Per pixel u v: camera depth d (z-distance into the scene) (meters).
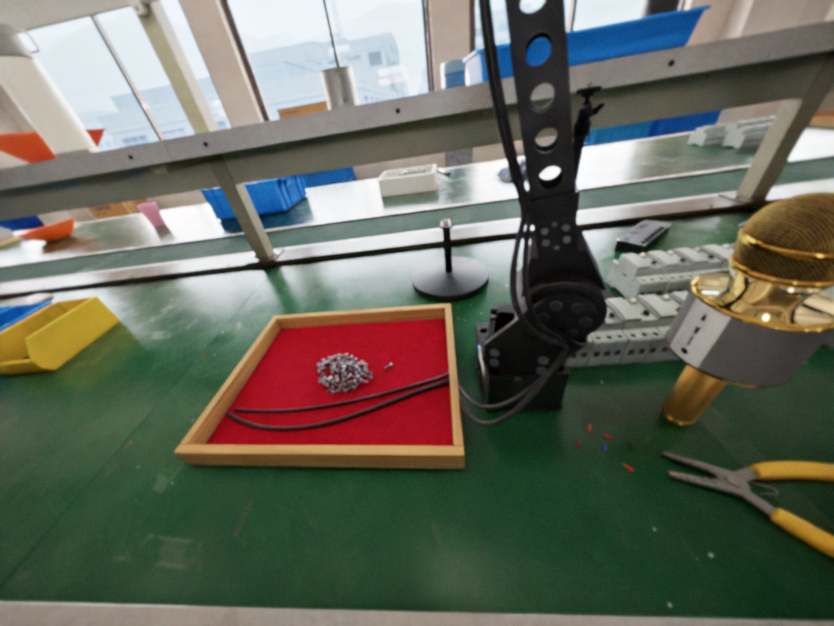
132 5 0.522
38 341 0.535
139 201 3.903
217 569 0.261
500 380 0.315
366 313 0.509
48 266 1.142
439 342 0.454
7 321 0.648
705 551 0.226
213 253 0.983
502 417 0.267
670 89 0.579
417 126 0.631
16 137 0.694
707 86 0.574
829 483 0.249
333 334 0.510
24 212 0.779
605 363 0.380
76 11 0.532
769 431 0.289
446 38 3.031
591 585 0.220
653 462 0.281
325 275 0.721
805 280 0.186
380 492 0.294
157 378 0.490
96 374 0.524
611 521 0.249
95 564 0.278
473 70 0.502
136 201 3.862
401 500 0.285
